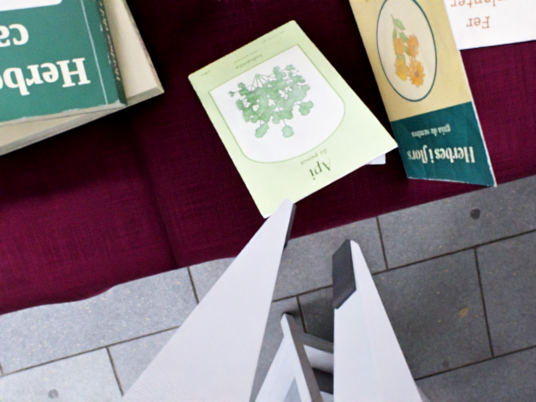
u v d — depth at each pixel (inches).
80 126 10.20
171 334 41.31
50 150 10.21
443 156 9.02
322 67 9.43
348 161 8.19
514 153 11.60
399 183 11.35
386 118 11.04
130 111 10.27
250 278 2.91
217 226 10.95
